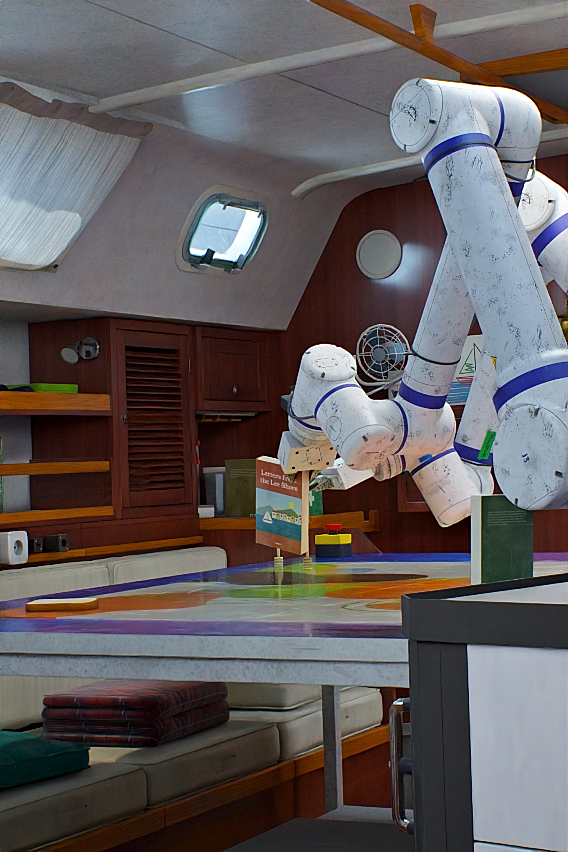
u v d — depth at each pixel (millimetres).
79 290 4707
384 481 5659
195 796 4081
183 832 4038
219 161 4923
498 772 1684
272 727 4502
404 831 1866
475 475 3548
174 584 3569
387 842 3127
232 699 4723
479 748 1698
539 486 2651
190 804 4055
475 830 1701
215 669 2546
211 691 4401
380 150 5075
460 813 1710
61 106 4094
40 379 5099
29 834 3552
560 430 2622
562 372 2690
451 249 3078
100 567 4723
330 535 4376
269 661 2509
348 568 3898
